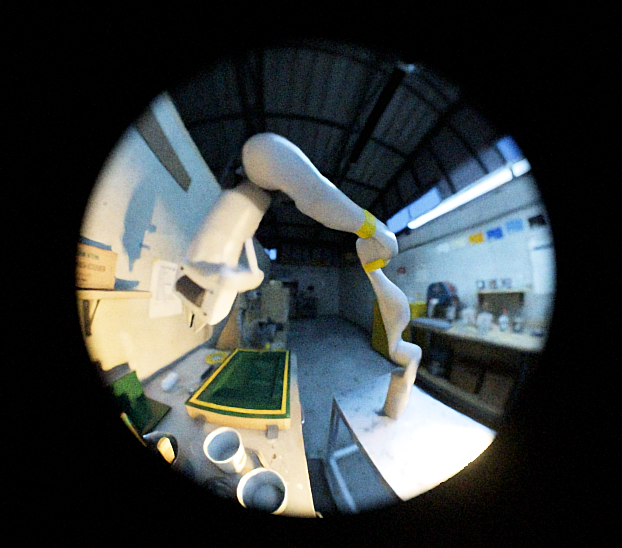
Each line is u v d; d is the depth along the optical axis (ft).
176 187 1.129
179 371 1.076
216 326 2.704
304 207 0.554
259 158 0.305
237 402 0.827
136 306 0.712
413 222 4.014
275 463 0.378
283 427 0.745
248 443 0.509
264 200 0.537
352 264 13.679
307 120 3.650
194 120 2.232
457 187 3.006
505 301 1.527
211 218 0.341
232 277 0.345
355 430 0.792
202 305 0.412
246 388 1.129
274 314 4.266
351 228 0.674
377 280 1.010
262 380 1.340
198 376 1.162
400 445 0.484
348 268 14.718
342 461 1.136
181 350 1.408
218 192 2.327
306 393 3.570
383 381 1.567
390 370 4.564
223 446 0.377
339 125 3.868
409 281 6.130
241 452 0.346
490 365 1.239
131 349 0.509
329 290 17.206
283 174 0.377
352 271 13.625
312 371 4.981
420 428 0.585
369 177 7.347
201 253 0.346
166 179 0.887
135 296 0.507
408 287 6.180
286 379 1.338
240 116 2.896
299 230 14.542
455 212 3.419
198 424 0.491
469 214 2.683
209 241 0.351
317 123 4.042
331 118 3.749
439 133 2.643
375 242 0.854
